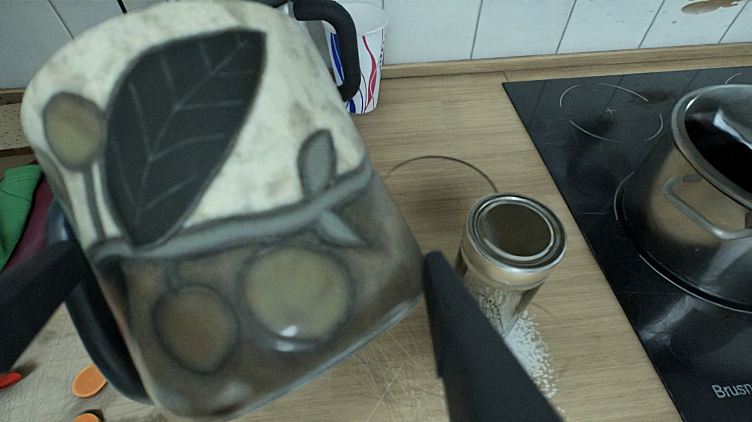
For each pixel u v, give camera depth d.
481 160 0.531
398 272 0.107
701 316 0.386
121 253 0.095
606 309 0.395
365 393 0.345
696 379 0.348
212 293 0.089
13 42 0.555
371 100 0.584
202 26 0.099
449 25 0.608
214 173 0.093
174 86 0.094
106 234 0.096
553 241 0.247
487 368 0.073
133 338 0.100
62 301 0.099
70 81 0.094
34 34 0.550
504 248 0.243
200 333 0.089
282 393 0.091
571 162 0.523
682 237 0.382
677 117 0.385
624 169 0.514
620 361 0.362
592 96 0.617
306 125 0.107
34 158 0.535
